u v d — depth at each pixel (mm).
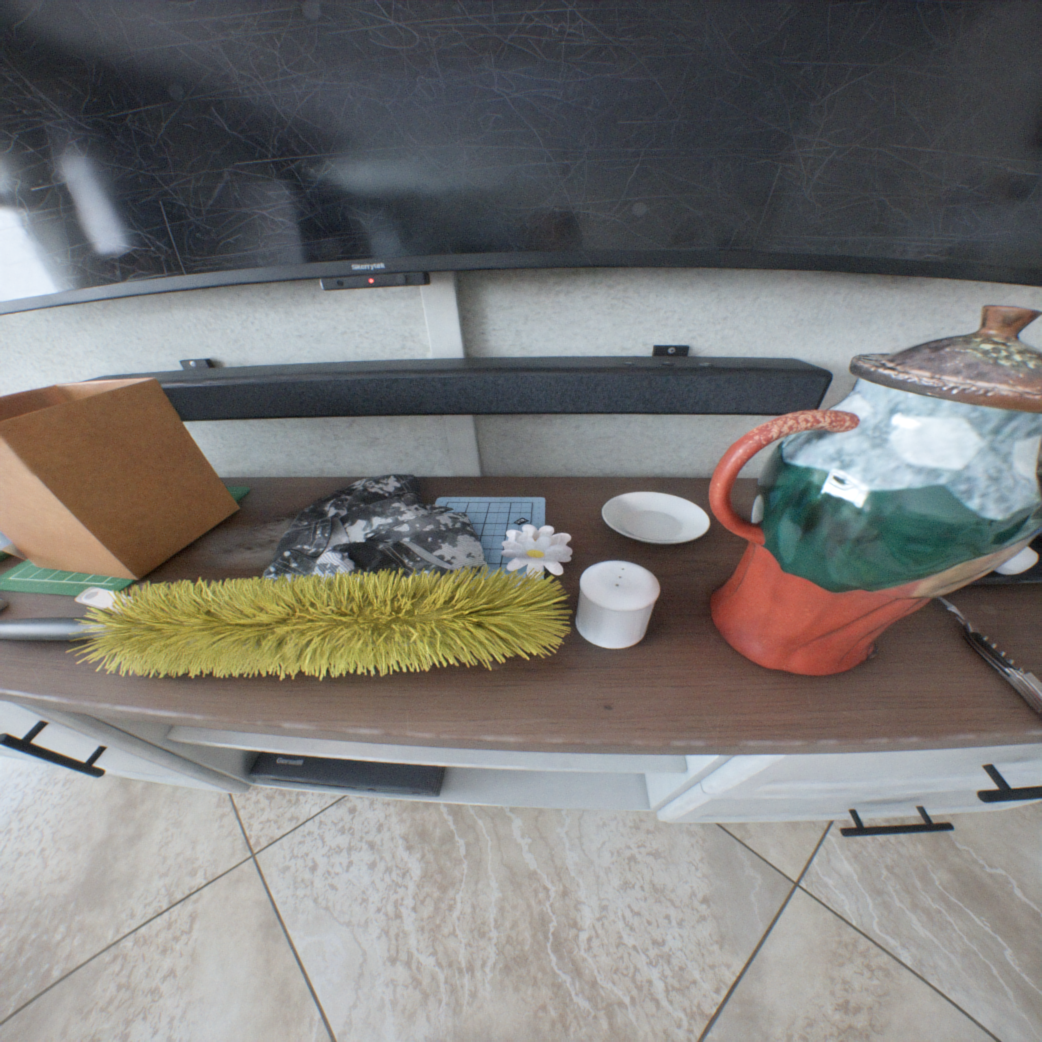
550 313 442
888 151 256
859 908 501
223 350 482
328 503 461
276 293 433
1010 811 592
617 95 246
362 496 457
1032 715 228
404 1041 398
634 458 577
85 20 212
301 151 274
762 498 223
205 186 289
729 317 434
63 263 329
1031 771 367
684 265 327
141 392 348
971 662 267
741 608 273
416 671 279
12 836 571
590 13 213
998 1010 400
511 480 538
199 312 448
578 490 510
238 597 271
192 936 479
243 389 420
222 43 223
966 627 287
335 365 447
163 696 258
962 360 143
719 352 463
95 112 248
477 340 467
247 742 459
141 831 598
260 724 243
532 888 549
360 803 658
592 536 421
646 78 238
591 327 451
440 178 288
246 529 445
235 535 434
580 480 534
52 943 459
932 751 310
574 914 519
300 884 547
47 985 425
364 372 410
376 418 547
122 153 269
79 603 338
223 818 627
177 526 401
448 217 307
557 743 234
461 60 234
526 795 599
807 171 271
